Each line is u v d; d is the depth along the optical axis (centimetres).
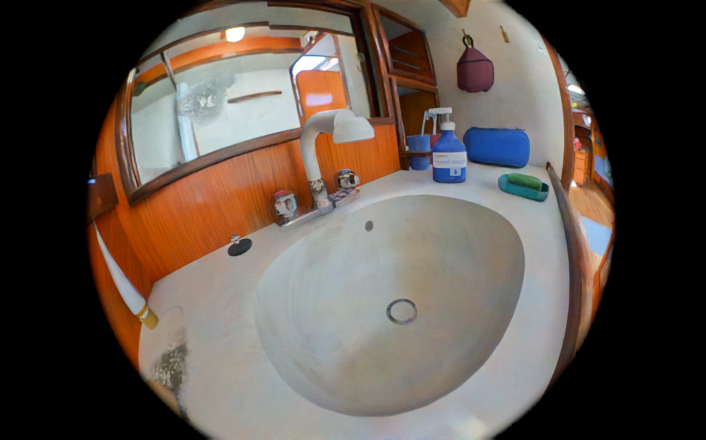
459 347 17.6
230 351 10.5
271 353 12.0
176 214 21.4
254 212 30.4
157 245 19.6
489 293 21.7
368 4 27.5
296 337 20.9
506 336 8.2
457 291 26.8
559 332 5.3
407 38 51.7
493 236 24.0
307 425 5.7
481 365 7.6
